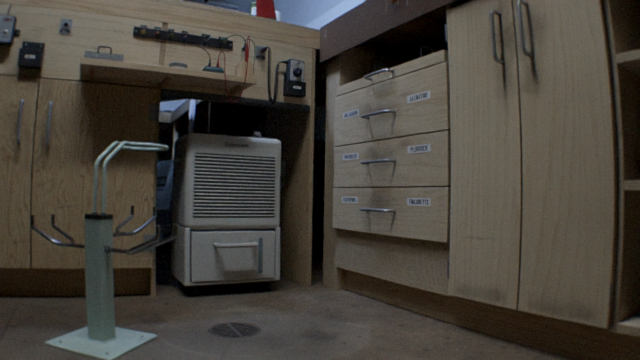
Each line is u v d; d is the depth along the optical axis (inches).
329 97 69.39
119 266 52.62
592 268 30.98
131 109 54.35
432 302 49.69
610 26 30.69
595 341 31.86
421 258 49.68
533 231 36.28
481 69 42.25
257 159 61.78
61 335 36.50
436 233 46.89
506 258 38.62
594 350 31.80
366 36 58.91
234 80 56.03
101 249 36.21
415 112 50.79
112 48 53.73
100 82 52.99
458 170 44.61
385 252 55.47
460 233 43.88
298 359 36.17
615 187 30.00
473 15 43.16
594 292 30.58
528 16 37.19
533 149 36.74
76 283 51.87
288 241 73.56
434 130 47.95
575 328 33.73
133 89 54.55
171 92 57.85
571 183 33.26
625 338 29.52
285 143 76.26
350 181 61.94
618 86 30.28
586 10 31.92
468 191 43.28
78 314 43.91
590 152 31.83
